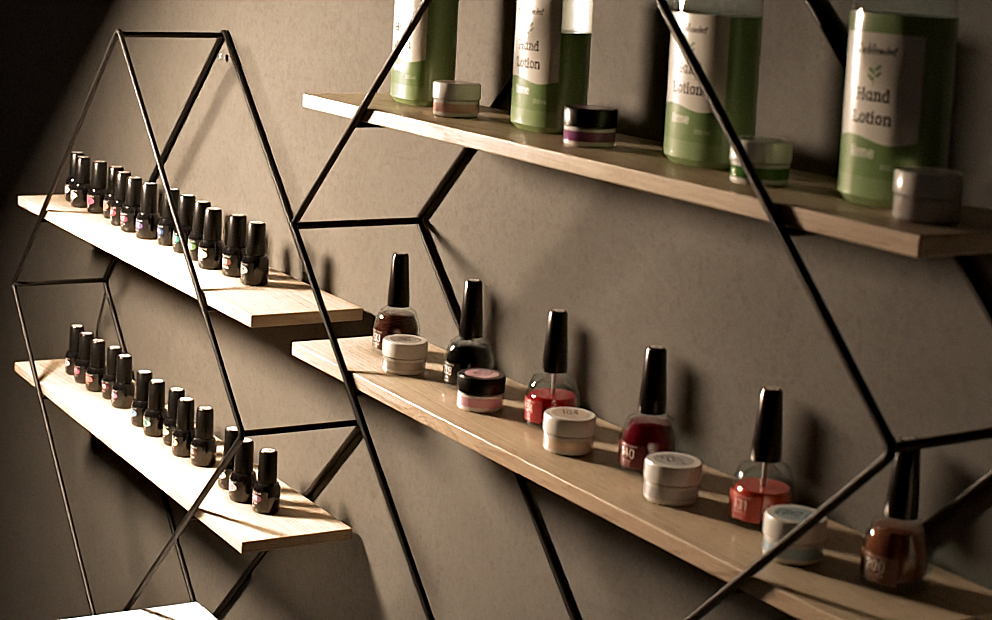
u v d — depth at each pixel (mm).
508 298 1461
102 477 2351
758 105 1180
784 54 1156
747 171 996
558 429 1229
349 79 1709
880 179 974
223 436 1989
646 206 1292
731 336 1207
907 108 961
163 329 2148
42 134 2560
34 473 2619
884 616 942
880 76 973
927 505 1041
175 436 1903
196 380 2057
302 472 1810
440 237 1559
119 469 2292
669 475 1121
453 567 1542
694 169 1116
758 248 1181
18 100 2663
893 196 948
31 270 2616
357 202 1697
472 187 1510
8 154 2712
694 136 1122
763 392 1087
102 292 2340
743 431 1195
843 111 1007
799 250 1144
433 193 1555
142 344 2212
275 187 1860
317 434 1778
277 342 1860
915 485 979
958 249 899
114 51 2289
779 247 1162
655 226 1283
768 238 1172
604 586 1340
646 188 1092
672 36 1143
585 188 1361
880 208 976
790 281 1152
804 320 1140
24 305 2649
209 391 2023
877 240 912
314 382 1783
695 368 1242
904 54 960
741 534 1073
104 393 2123
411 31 1345
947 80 961
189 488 1798
